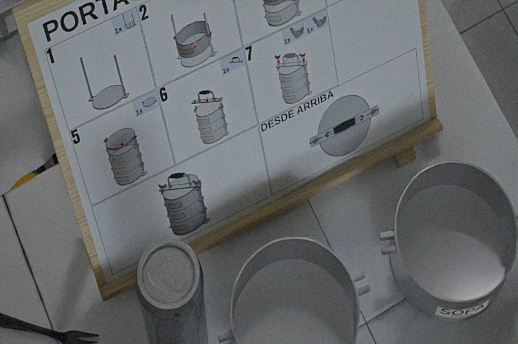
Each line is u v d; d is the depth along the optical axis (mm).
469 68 1360
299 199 1281
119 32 1119
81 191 1187
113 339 1250
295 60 1210
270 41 1188
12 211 1305
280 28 1185
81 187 1185
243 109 1214
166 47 1146
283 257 1264
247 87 1203
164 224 1245
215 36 1161
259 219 1273
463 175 1273
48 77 1113
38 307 1264
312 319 1246
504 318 1251
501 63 2402
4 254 1287
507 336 1243
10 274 1279
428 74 1285
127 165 1193
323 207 1301
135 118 1171
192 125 1200
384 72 1260
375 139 1299
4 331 1255
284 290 1258
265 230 1292
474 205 1289
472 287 1255
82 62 1119
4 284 1274
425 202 1292
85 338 1251
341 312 1248
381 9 1220
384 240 1286
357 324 1189
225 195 1258
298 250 1249
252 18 1167
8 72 1643
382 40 1239
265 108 1224
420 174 1250
